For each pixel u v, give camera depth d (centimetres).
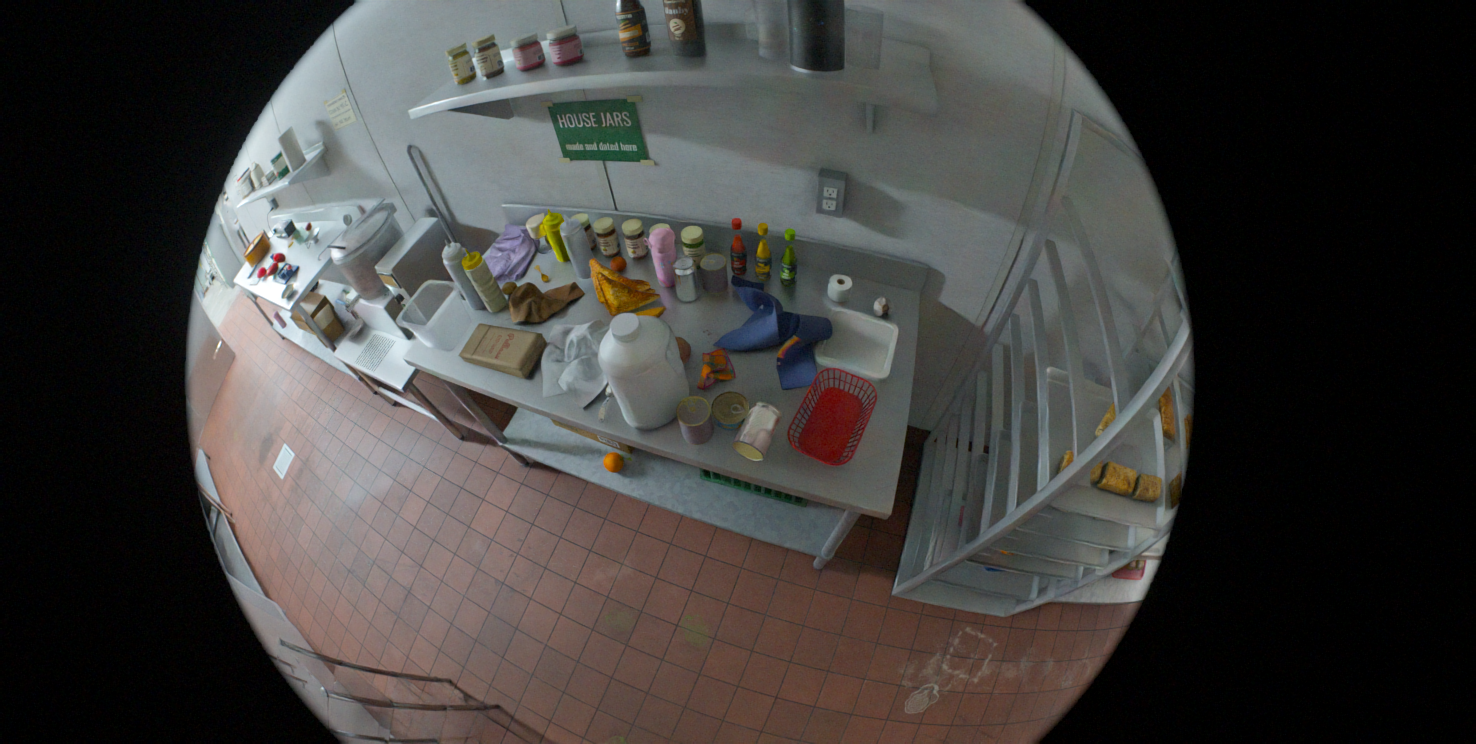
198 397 253.1
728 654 152.0
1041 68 55.3
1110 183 64.9
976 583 118.4
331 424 238.6
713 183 123.0
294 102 132.2
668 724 137.6
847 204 111.9
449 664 154.0
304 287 176.6
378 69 113.3
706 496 164.5
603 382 114.8
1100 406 73.3
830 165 104.4
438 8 88.7
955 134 82.2
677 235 142.6
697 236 127.5
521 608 169.0
